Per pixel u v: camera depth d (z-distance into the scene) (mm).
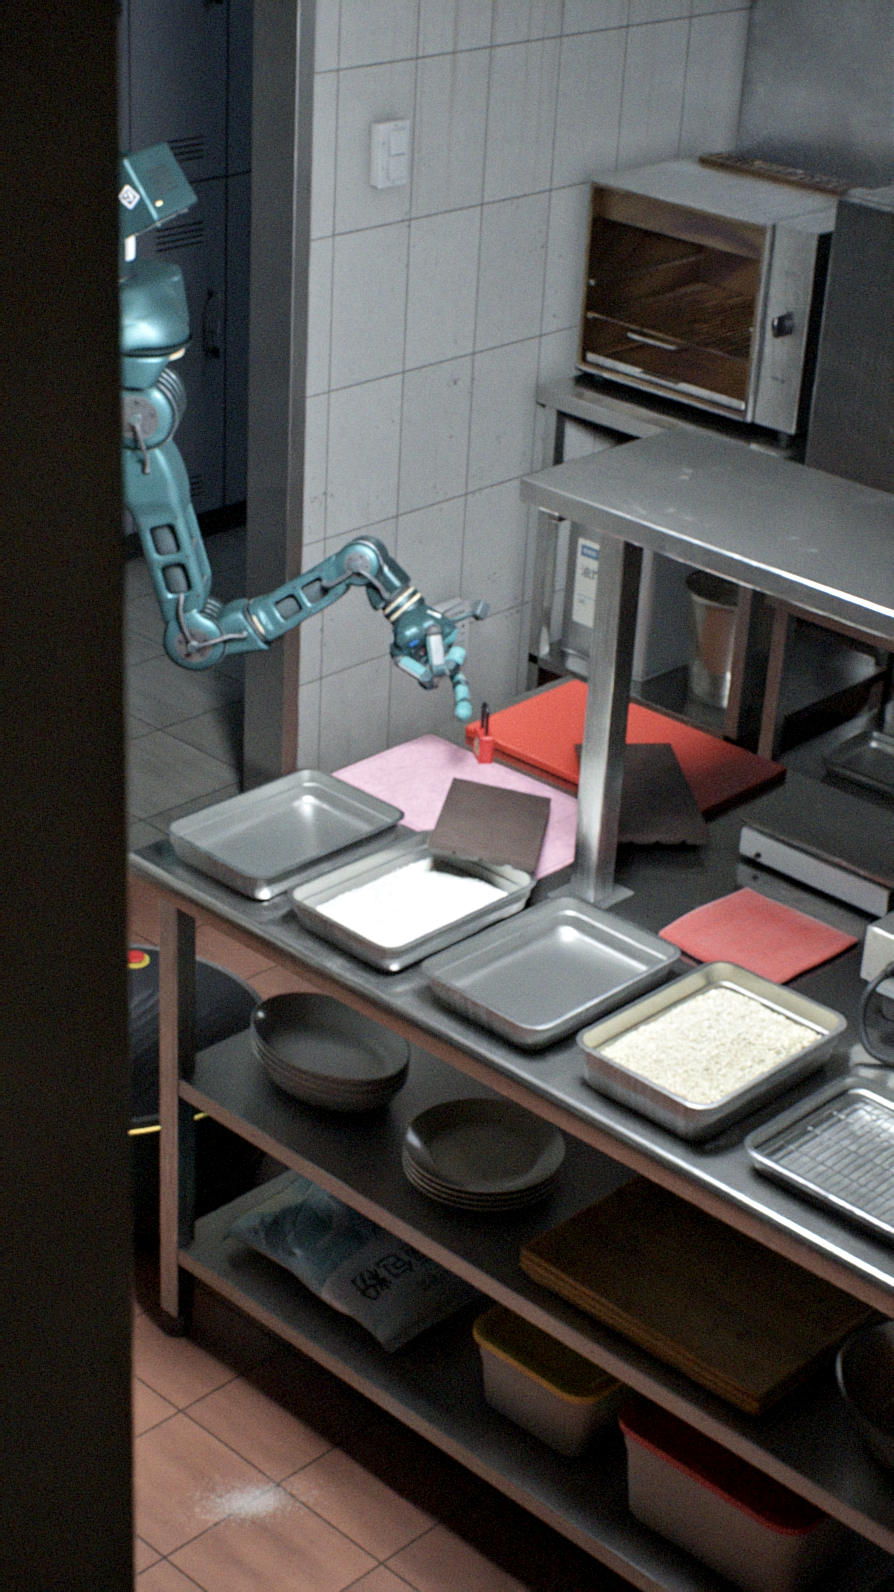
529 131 4863
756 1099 2787
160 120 5812
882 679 5410
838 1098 2806
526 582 5366
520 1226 3153
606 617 3032
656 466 2935
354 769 3520
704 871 3303
